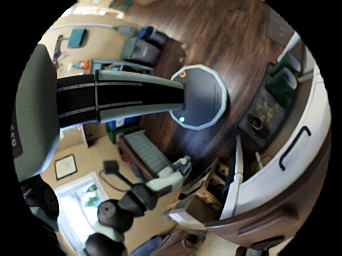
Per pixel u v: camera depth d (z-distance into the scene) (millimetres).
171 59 880
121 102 317
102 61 552
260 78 430
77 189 654
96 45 499
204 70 523
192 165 1115
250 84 511
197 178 1036
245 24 229
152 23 792
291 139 87
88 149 1148
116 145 1497
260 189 116
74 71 503
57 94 112
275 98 380
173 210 600
